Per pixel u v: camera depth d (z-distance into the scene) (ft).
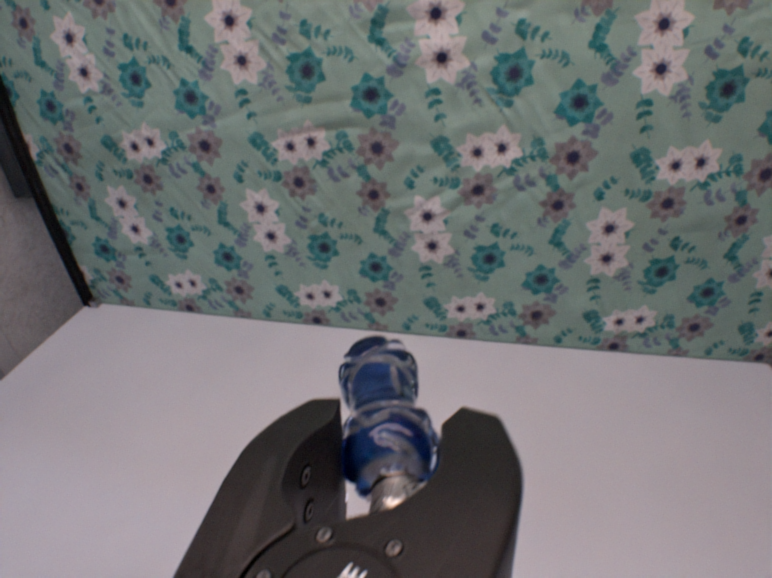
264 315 2.758
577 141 1.843
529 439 1.977
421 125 1.918
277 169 2.154
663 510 1.642
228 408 2.155
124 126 2.137
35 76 2.035
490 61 1.718
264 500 0.339
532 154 1.911
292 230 2.352
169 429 2.036
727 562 1.438
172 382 2.307
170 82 1.969
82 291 2.835
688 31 1.516
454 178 2.038
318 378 2.337
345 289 2.529
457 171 2.015
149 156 2.220
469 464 0.386
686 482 1.742
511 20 1.616
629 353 2.463
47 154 2.307
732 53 1.525
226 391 2.254
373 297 2.530
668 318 2.286
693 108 1.673
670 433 1.968
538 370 2.364
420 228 2.221
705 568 1.430
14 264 3.177
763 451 1.840
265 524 0.313
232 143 2.108
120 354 2.500
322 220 2.286
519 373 2.348
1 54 1.984
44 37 1.908
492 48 1.688
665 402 2.134
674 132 1.744
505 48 1.679
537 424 2.050
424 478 0.537
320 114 1.959
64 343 2.583
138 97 2.034
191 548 0.288
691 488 1.716
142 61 1.925
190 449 1.940
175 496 1.735
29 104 2.135
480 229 2.170
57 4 1.806
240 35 1.802
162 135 2.137
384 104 1.890
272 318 2.762
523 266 2.251
